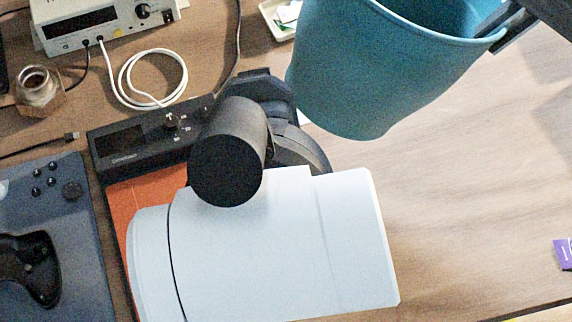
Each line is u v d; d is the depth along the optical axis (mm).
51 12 1155
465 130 995
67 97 1163
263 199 414
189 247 410
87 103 1149
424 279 906
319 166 480
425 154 989
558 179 935
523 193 935
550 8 752
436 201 953
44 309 985
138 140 1053
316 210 399
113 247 1014
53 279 1000
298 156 473
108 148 1057
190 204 430
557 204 919
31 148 1124
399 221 950
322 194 404
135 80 1152
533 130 975
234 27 1165
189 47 1163
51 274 1003
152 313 414
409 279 910
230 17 1177
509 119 990
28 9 1278
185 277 407
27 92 1103
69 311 977
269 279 398
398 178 980
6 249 1027
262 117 465
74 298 985
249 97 595
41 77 1133
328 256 390
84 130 1124
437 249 921
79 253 1017
